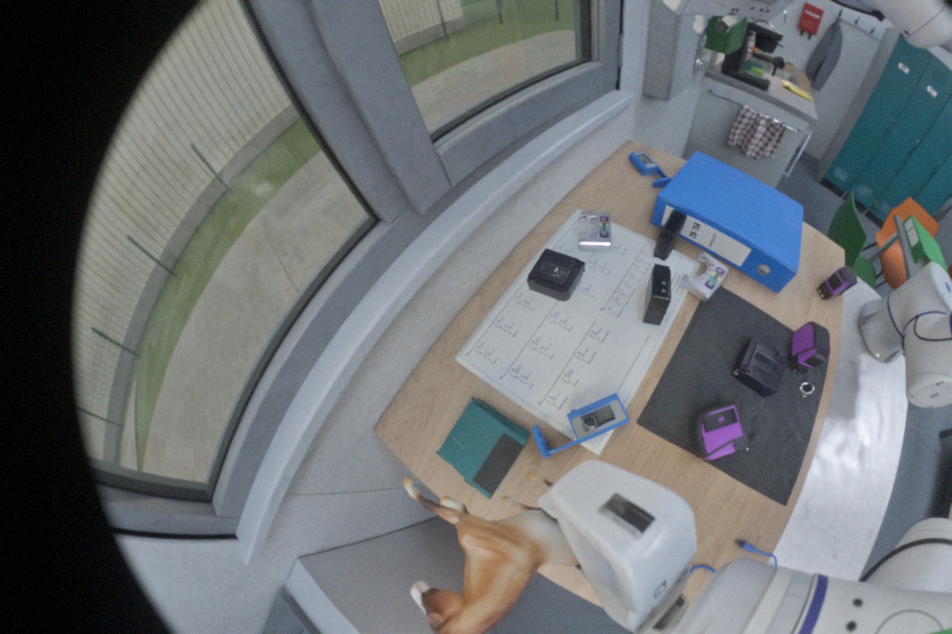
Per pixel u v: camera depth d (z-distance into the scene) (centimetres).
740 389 44.1
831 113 155.2
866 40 70.9
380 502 55.5
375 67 16.0
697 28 23.4
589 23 35.8
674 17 39.9
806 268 53.9
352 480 43.3
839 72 116.3
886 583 8.3
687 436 41.8
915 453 95.7
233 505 18.5
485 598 11.8
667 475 39.7
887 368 51.6
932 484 82.3
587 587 33.1
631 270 54.4
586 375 46.6
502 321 51.1
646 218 59.9
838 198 187.9
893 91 75.8
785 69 126.9
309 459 31.6
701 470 39.5
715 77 98.3
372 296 33.5
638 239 57.4
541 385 46.3
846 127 141.9
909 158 103.7
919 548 8.1
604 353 47.9
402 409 45.2
